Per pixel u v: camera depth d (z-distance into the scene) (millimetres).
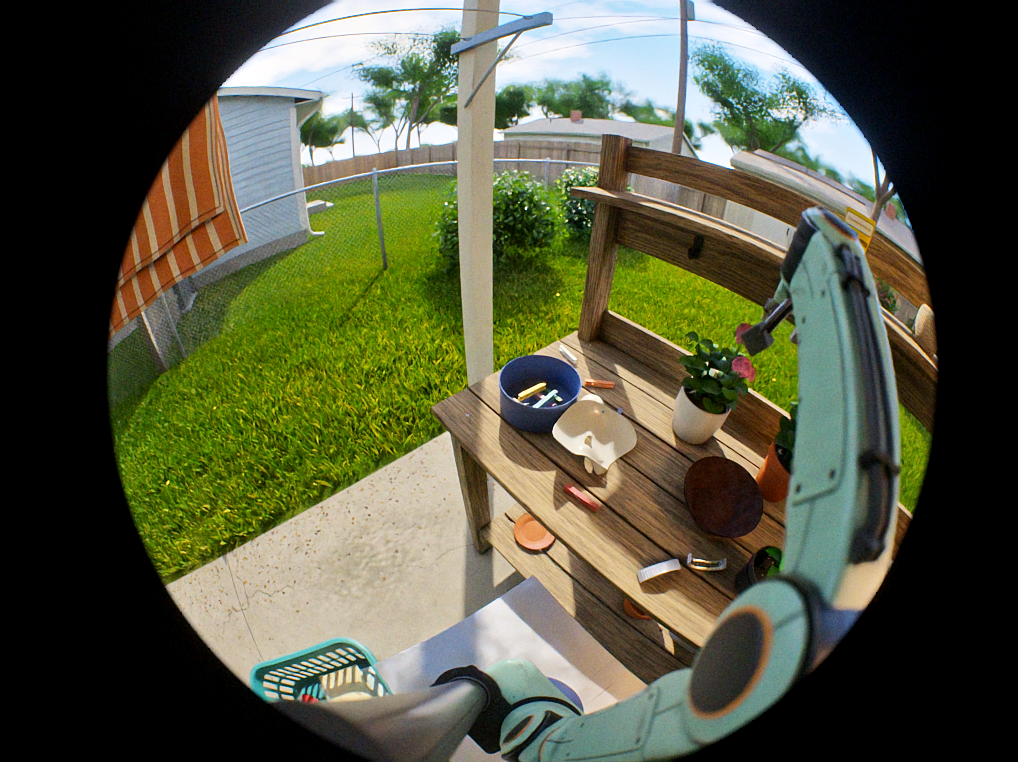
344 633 854
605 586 908
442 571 1145
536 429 650
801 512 81
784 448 511
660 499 539
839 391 81
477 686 245
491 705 250
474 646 446
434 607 1017
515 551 1012
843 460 67
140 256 213
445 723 84
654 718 72
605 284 837
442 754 56
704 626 342
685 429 624
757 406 638
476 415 693
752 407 650
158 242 234
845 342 83
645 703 88
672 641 723
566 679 396
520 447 631
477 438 644
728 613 77
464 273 1186
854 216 278
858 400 70
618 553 461
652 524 499
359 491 1399
